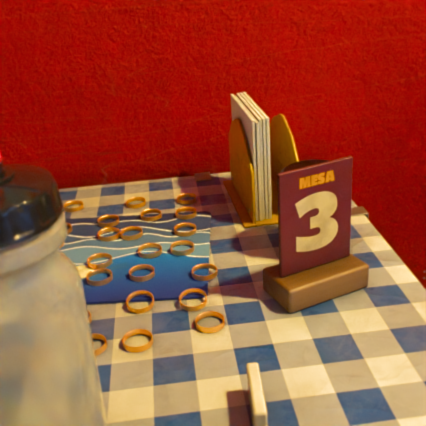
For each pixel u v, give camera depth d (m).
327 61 0.759
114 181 0.791
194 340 0.457
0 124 0.745
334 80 0.770
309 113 0.784
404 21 0.750
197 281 0.530
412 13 0.747
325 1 0.729
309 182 0.468
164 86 0.748
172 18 0.717
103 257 0.583
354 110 0.789
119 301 0.510
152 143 0.776
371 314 0.473
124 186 0.761
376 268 0.537
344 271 0.493
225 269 0.552
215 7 0.718
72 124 0.755
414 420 0.369
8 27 0.701
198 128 0.775
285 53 0.749
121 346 0.455
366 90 0.780
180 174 0.797
